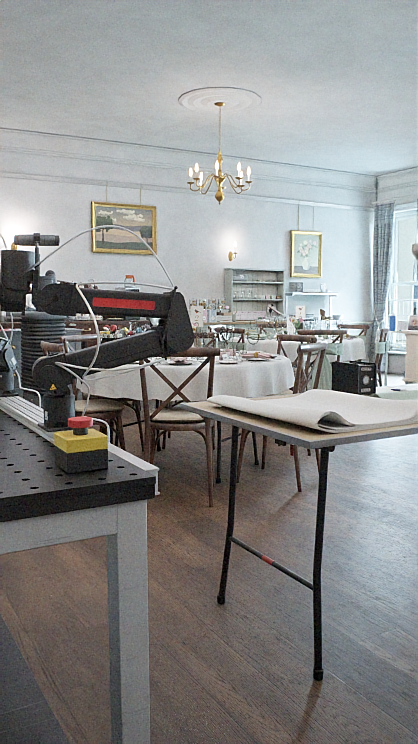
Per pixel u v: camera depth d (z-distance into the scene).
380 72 5.641
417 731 1.652
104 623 2.246
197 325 4.514
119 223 8.421
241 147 8.452
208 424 3.571
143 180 8.552
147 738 1.028
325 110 6.797
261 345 6.360
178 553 2.894
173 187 8.774
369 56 5.272
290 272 9.837
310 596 2.459
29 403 1.565
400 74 5.682
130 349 1.258
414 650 2.057
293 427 1.886
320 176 9.889
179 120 7.197
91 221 8.246
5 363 1.663
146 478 0.971
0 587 2.527
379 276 10.436
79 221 8.183
